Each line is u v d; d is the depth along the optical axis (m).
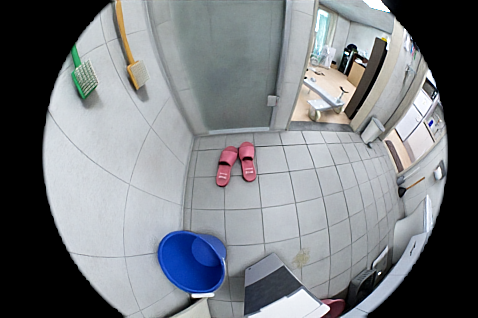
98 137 0.131
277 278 0.216
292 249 0.448
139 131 0.308
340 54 2.304
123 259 0.102
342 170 0.672
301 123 0.913
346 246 0.384
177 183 0.571
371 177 0.608
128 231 0.181
